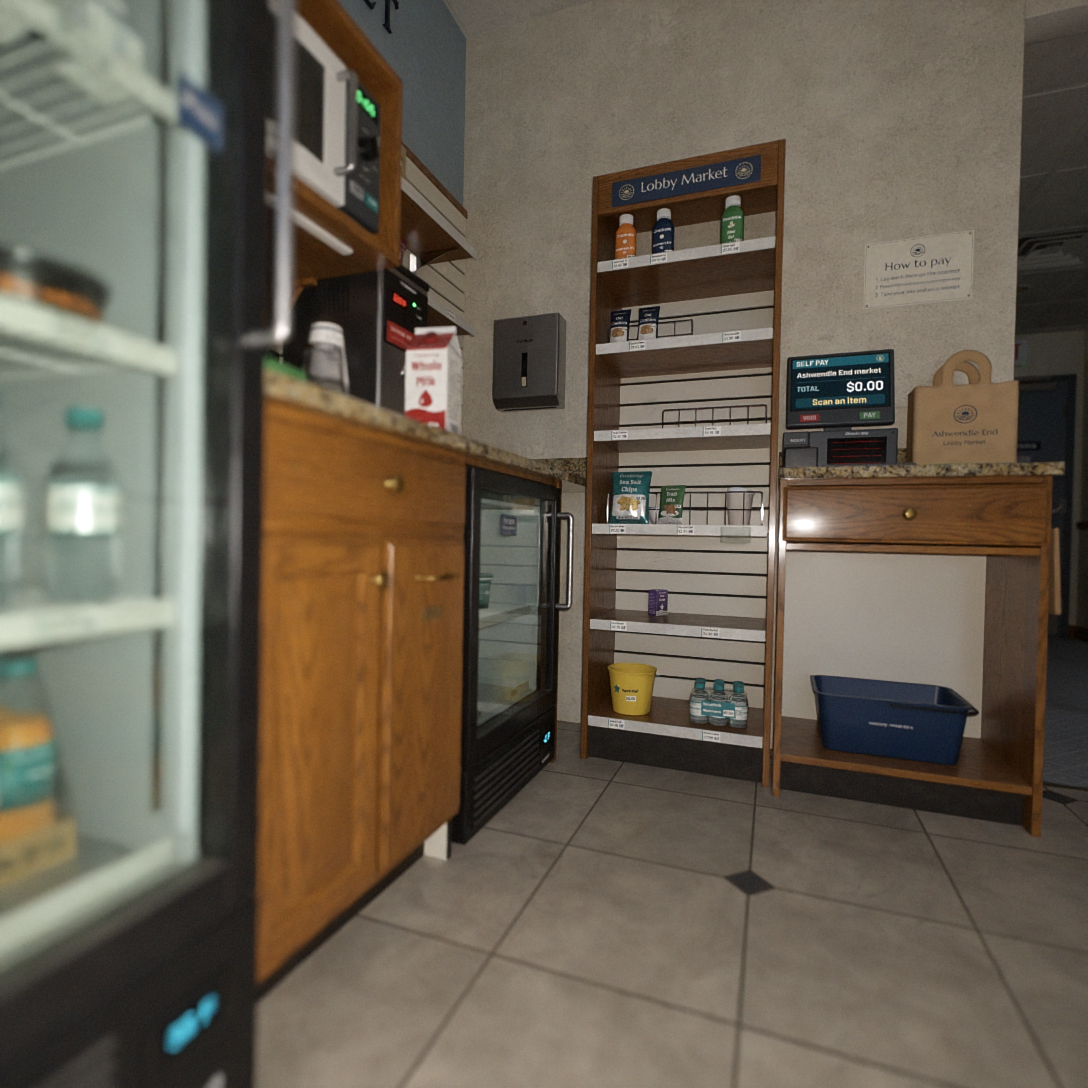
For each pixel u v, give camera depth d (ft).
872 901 3.959
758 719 6.402
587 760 6.377
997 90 6.075
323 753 2.952
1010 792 5.102
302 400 2.676
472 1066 2.665
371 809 3.316
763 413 6.811
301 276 4.672
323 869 2.987
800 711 6.720
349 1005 2.996
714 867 4.333
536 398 7.529
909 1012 3.024
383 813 3.454
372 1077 2.601
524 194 7.885
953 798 5.247
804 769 5.665
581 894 3.972
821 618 6.639
